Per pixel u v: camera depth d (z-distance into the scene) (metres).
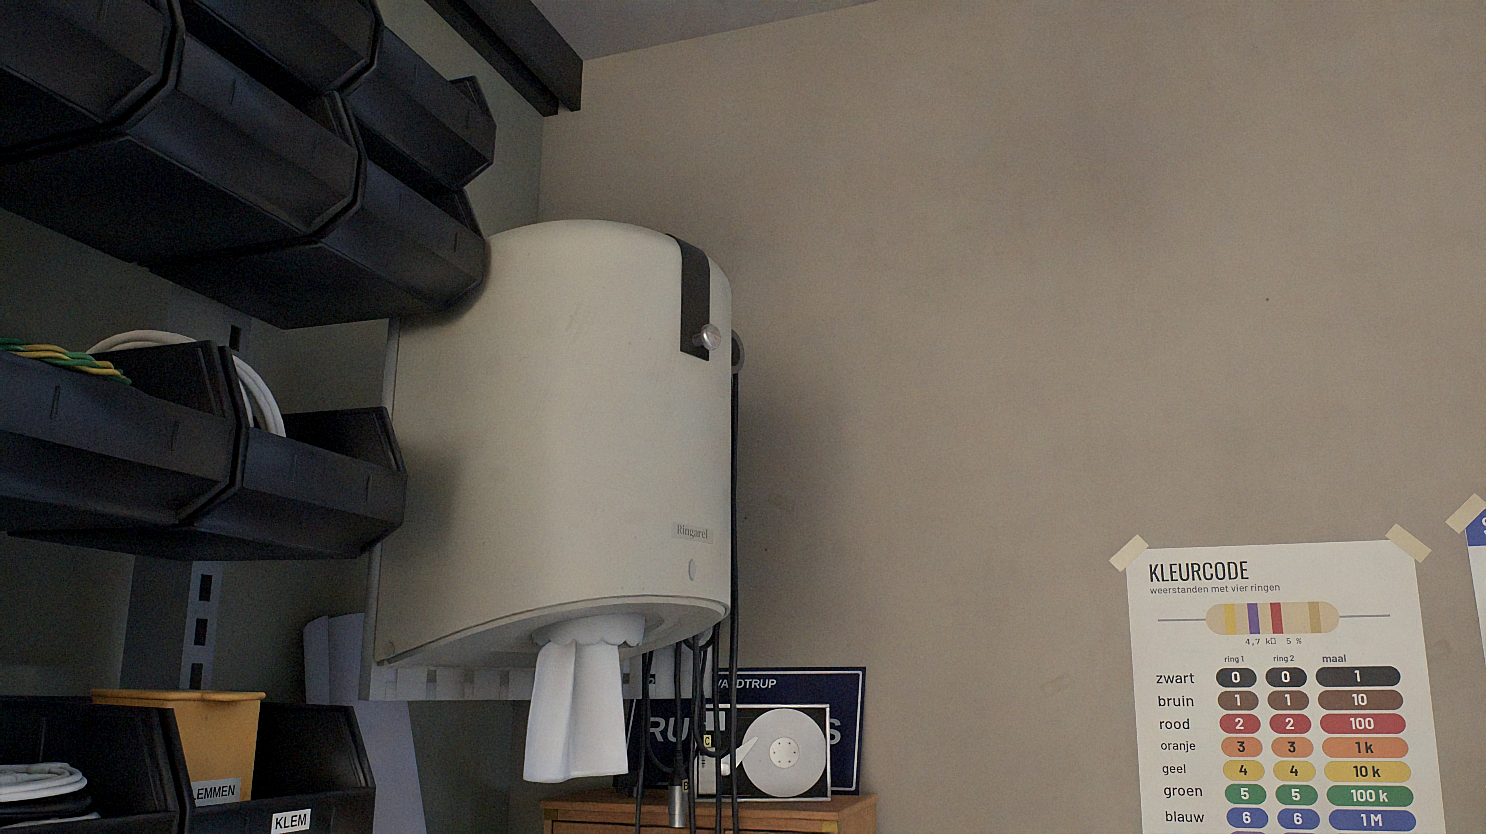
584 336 0.802
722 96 1.523
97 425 0.489
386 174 0.713
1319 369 1.182
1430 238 1.175
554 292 0.812
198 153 0.592
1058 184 1.332
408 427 0.863
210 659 0.788
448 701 1.271
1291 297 1.210
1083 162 1.328
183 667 0.764
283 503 0.610
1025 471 1.263
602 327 0.806
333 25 0.671
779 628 1.315
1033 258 1.320
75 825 0.458
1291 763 1.100
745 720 1.153
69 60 0.506
